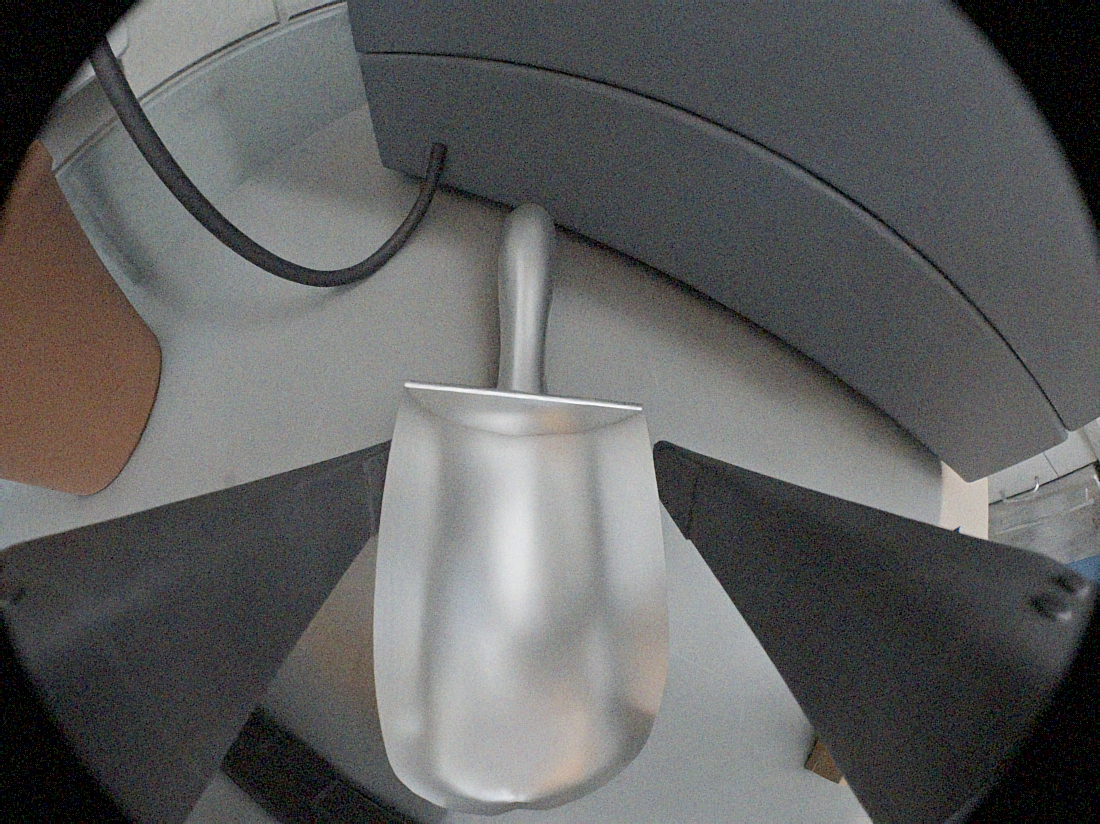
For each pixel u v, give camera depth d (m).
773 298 0.137
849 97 0.062
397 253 0.170
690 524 0.082
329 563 0.060
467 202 0.189
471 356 0.149
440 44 0.105
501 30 0.093
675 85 0.089
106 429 0.096
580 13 0.079
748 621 0.054
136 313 0.118
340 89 0.234
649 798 0.086
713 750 0.094
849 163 0.078
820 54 0.057
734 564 0.061
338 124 0.235
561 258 0.175
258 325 0.149
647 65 0.087
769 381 0.156
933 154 0.056
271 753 0.068
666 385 0.150
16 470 0.052
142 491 0.110
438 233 0.177
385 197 0.189
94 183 0.099
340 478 0.067
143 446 0.118
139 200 0.139
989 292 0.070
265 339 0.146
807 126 0.077
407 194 0.191
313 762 0.076
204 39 0.104
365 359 0.145
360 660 0.101
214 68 0.127
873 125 0.063
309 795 0.061
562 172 0.141
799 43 0.057
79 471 0.086
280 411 0.133
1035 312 0.058
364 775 0.083
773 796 0.083
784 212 0.106
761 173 0.099
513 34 0.093
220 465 0.121
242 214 0.183
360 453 0.082
